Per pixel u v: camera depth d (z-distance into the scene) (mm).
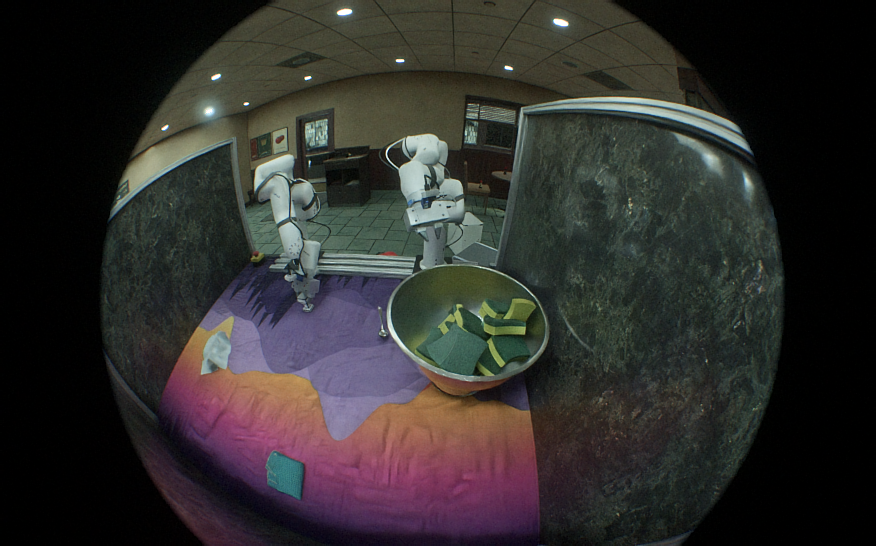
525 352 527
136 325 288
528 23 890
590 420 357
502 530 375
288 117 3720
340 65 2318
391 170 4851
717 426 81
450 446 573
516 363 613
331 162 3626
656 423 192
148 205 282
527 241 835
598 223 396
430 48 1986
